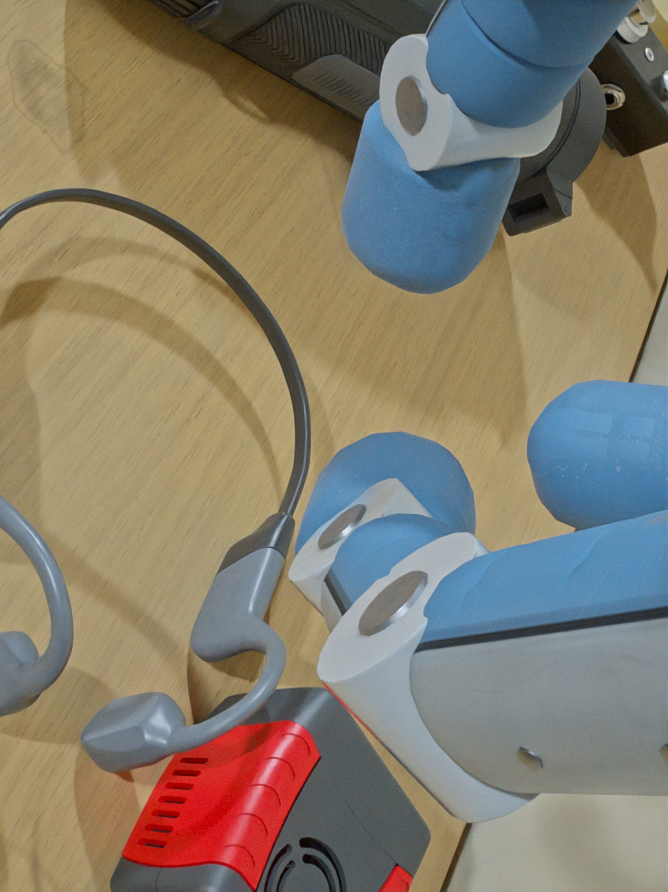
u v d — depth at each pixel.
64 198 0.336
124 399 0.359
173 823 0.320
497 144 0.155
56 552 0.333
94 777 0.327
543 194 0.464
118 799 0.331
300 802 0.321
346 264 0.442
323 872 0.331
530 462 0.176
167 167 0.389
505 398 0.497
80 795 0.323
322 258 0.434
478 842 0.450
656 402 0.169
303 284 0.424
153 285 0.376
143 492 0.358
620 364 0.569
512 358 0.506
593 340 0.555
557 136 0.453
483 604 0.095
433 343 0.470
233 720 0.303
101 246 0.364
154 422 0.366
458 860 0.449
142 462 0.360
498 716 0.092
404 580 0.111
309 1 0.382
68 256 0.354
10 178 0.345
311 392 0.417
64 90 0.364
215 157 0.405
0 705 0.285
